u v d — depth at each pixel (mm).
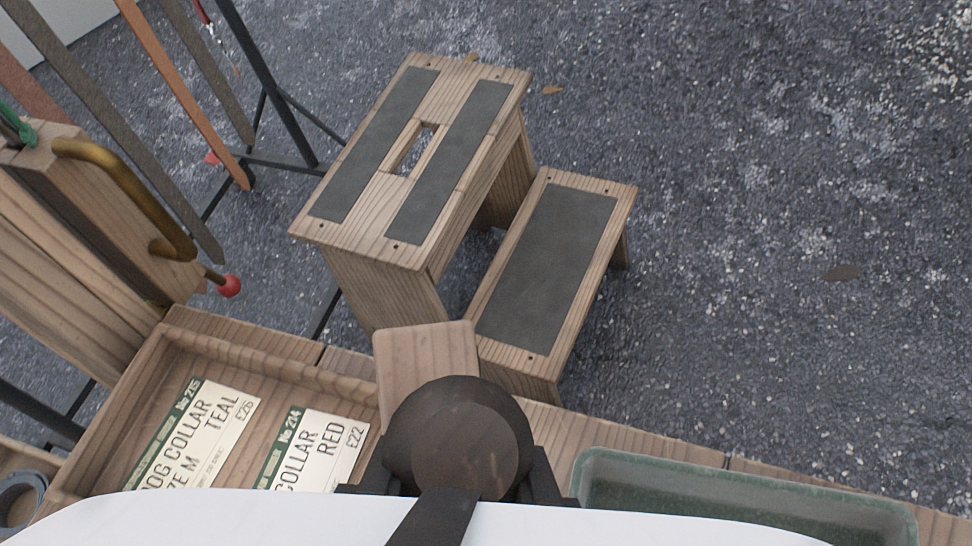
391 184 1067
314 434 481
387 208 1043
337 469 464
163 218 504
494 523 84
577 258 1207
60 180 475
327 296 1371
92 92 1036
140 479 484
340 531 78
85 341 506
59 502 455
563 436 459
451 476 134
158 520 79
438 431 135
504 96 1126
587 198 1272
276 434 487
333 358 519
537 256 1223
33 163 468
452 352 187
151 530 76
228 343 498
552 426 464
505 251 1241
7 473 1260
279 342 534
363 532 78
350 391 470
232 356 499
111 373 552
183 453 489
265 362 486
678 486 411
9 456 1278
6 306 489
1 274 440
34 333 528
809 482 419
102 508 81
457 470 135
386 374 183
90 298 503
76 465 470
